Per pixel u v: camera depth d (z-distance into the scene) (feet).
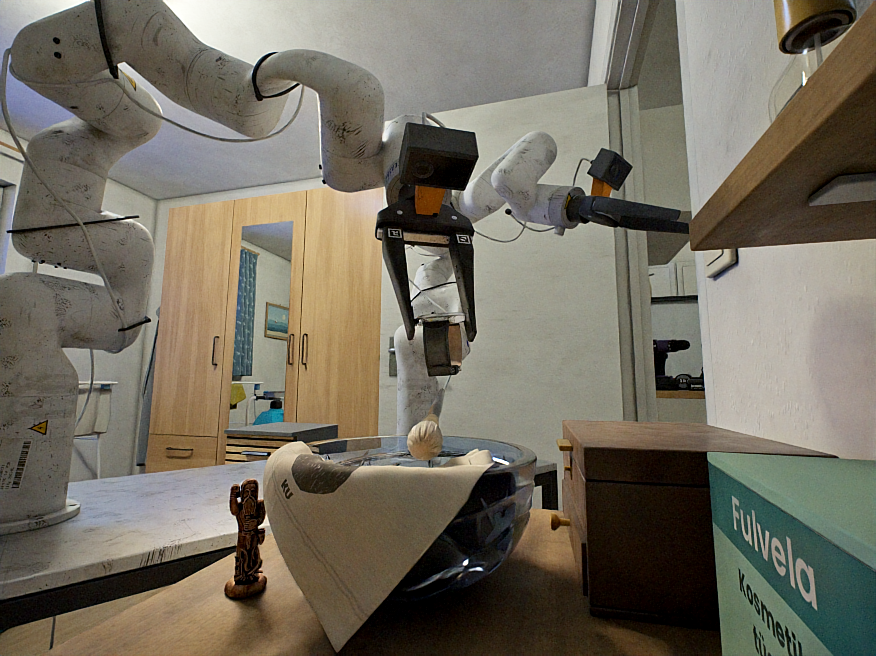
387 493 0.773
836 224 0.665
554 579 1.034
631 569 0.865
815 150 0.455
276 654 0.744
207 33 5.994
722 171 1.642
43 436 1.706
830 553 0.280
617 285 4.817
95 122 1.811
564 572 1.072
